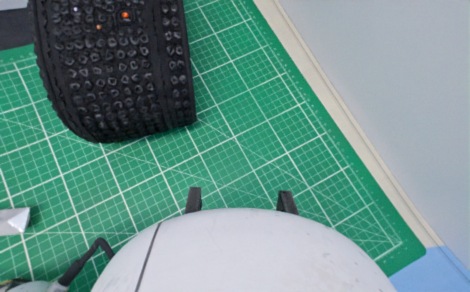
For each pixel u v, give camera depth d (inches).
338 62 13.63
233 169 12.85
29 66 13.76
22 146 12.53
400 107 11.36
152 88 9.00
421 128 10.90
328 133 13.77
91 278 11.09
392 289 2.27
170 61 8.93
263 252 2.02
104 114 9.05
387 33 10.56
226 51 14.88
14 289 8.07
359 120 13.95
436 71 9.55
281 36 15.54
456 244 12.07
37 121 12.93
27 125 12.84
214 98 13.95
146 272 2.02
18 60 13.82
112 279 2.16
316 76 14.87
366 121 13.52
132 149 12.82
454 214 11.41
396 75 10.92
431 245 12.51
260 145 13.32
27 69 13.71
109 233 11.63
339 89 14.39
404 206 12.96
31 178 12.13
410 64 10.23
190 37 14.99
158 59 8.90
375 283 2.12
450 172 10.68
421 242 12.43
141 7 8.97
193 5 15.67
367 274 2.17
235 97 14.05
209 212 2.54
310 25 14.48
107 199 12.05
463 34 8.62
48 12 8.52
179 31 8.99
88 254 7.96
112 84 8.64
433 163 11.11
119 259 2.37
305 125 13.82
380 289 2.10
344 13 12.07
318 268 1.99
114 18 8.66
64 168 12.34
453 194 11.01
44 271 11.09
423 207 12.57
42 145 12.60
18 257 11.21
